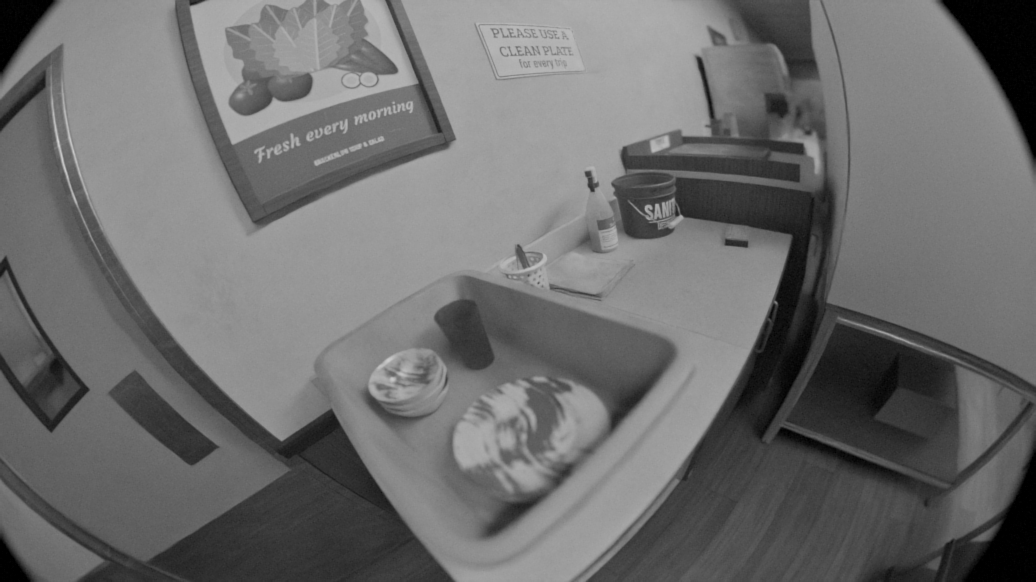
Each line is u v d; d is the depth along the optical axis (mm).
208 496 562
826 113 822
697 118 1525
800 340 1370
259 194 499
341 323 693
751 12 2065
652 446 429
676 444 417
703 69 1487
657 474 387
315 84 478
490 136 775
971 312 199
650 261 875
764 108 1286
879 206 365
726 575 639
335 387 480
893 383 598
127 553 322
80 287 302
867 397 745
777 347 1063
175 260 428
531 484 384
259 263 543
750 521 779
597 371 525
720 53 1226
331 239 625
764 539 688
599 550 317
